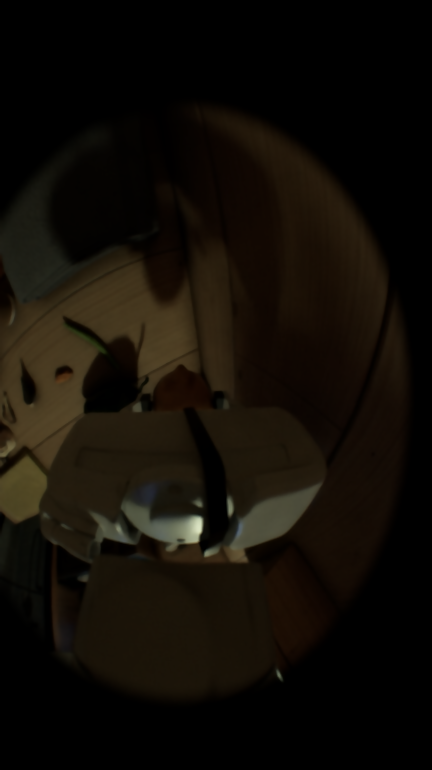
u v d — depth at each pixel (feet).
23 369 0.517
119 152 0.206
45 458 0.768
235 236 0.372
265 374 0.510
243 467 0.240
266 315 0.408
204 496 0.189
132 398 0.729
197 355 1.012
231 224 0.358
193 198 0.429
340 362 0.219
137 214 0.379
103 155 0.190
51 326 0.536
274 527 0.197
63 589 2.217
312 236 0.167
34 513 0.861
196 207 0.447
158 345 0.865
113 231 0.366
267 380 0.509
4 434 0.511
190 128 0.192
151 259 0.638
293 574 0.421
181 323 0.868
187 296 0.810
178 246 0.658
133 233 0.420
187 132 0.212
